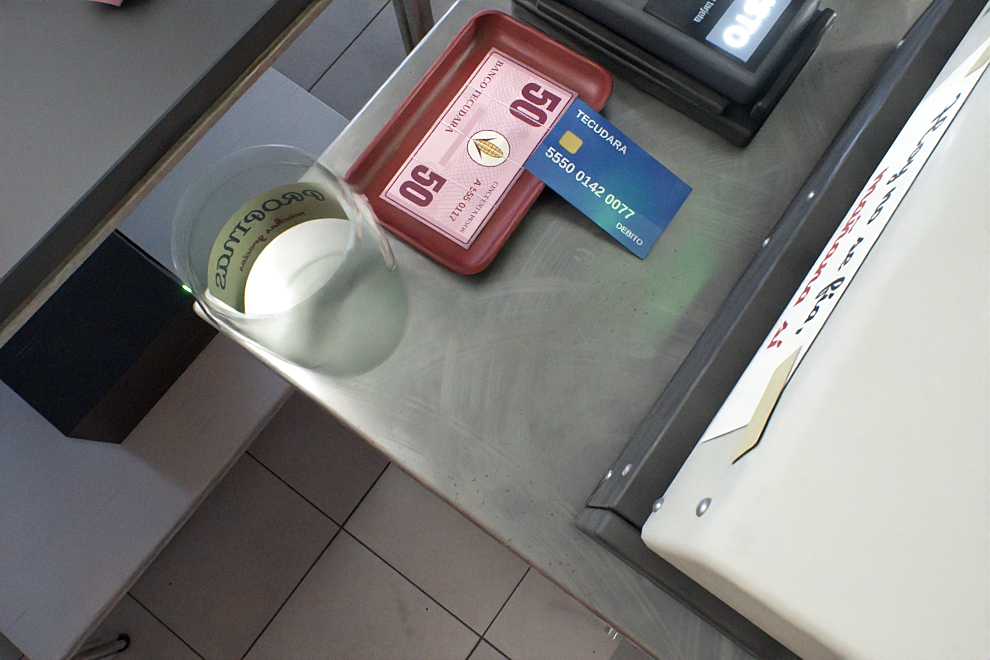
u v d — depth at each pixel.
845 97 0.397
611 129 0.380
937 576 0.136
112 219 0.550
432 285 0.375
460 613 1.194
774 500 0.156
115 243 0.998
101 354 0.957
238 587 1.215
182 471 1.043
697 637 0.328
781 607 0.146
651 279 0.373
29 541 1.023
